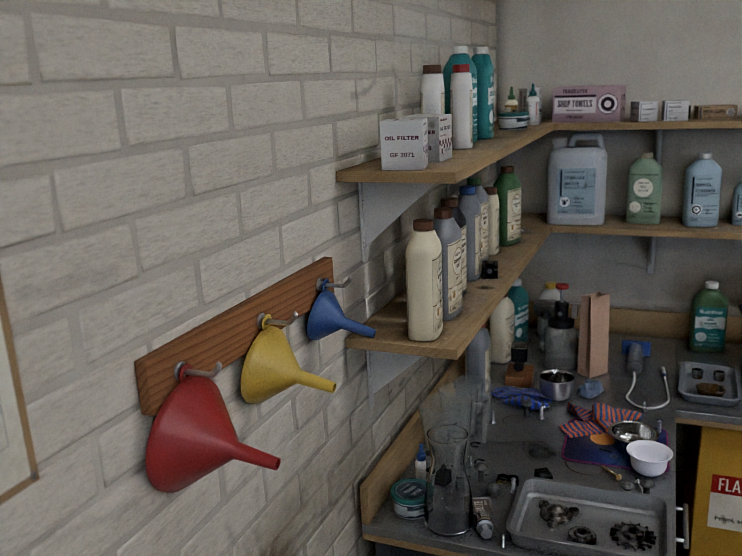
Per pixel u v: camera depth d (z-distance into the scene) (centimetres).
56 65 71.5
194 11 91.7
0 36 65.2
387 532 150.6
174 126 89.4
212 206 98.1
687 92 229.3
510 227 209.6
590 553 136.6
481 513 149.1
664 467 163.1
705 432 197.9
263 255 111.4
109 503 82.7
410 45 167.7
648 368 224.3
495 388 213.7
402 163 130.1
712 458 199.0
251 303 105.3
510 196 207.1
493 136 190.4
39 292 71.4
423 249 133.5
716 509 202.3
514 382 215.5
